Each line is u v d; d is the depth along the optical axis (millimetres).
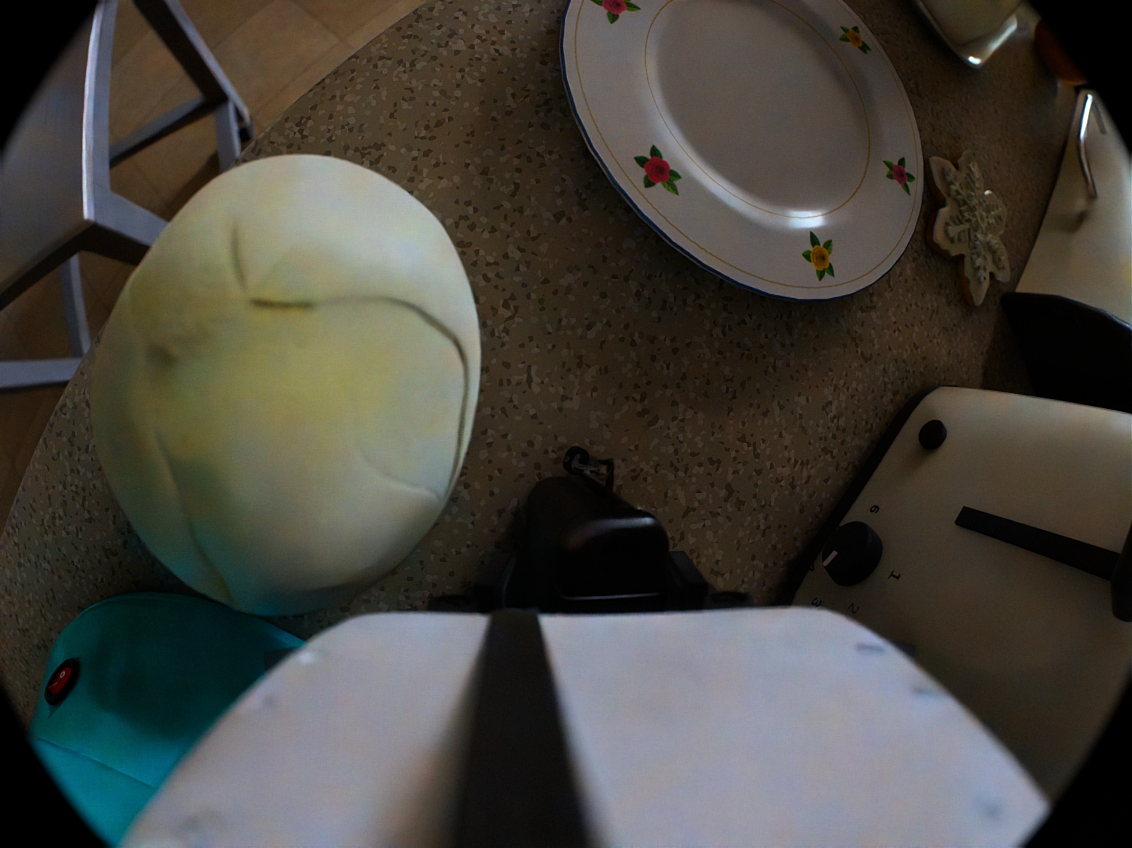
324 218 96
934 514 175
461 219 187
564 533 151
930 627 147
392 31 171
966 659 127
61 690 110
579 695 61
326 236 95
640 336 205
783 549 229
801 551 232
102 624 143
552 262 195
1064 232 233
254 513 90
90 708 107
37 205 253
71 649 132
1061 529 121
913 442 207
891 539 186
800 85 203
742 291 213
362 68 171
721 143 197
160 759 104
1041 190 265
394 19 966
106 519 164
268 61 913
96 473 162
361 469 100
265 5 884
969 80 241
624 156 182
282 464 90
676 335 208
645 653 75
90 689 115
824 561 193
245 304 86
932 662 138
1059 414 148
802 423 225
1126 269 183
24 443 847
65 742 91
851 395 230
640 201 184
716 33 193
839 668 65
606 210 198
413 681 65
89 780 62
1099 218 211
